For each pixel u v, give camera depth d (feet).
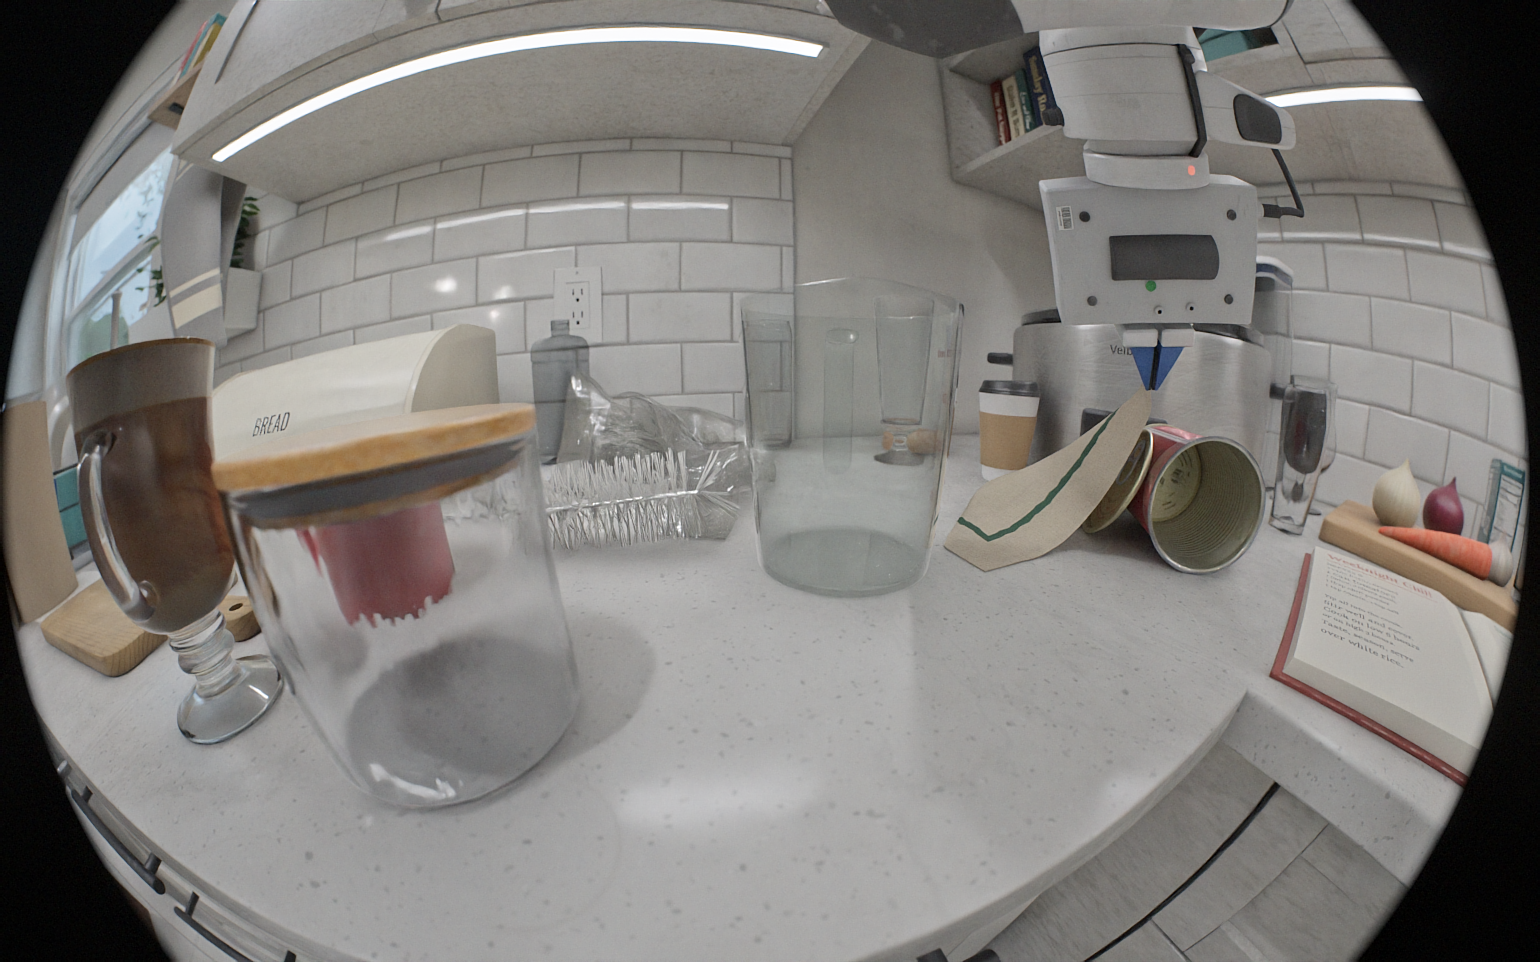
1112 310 0.627
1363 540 0.480
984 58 1.626
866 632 0.590
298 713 0.305
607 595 0.694
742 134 1.725
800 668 0.518
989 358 1.700
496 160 1.529
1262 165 0.783
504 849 0.244
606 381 1.964
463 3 0.556
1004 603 0.639
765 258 1.989
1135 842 0.485
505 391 1.851
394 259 1.516
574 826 0.283
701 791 0.336
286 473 0.169
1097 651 0.482
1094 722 0.362
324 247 1.358
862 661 0.526
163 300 0.803
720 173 1.820
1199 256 0.442
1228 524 0.651
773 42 0.999
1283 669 0.306
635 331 1.938
